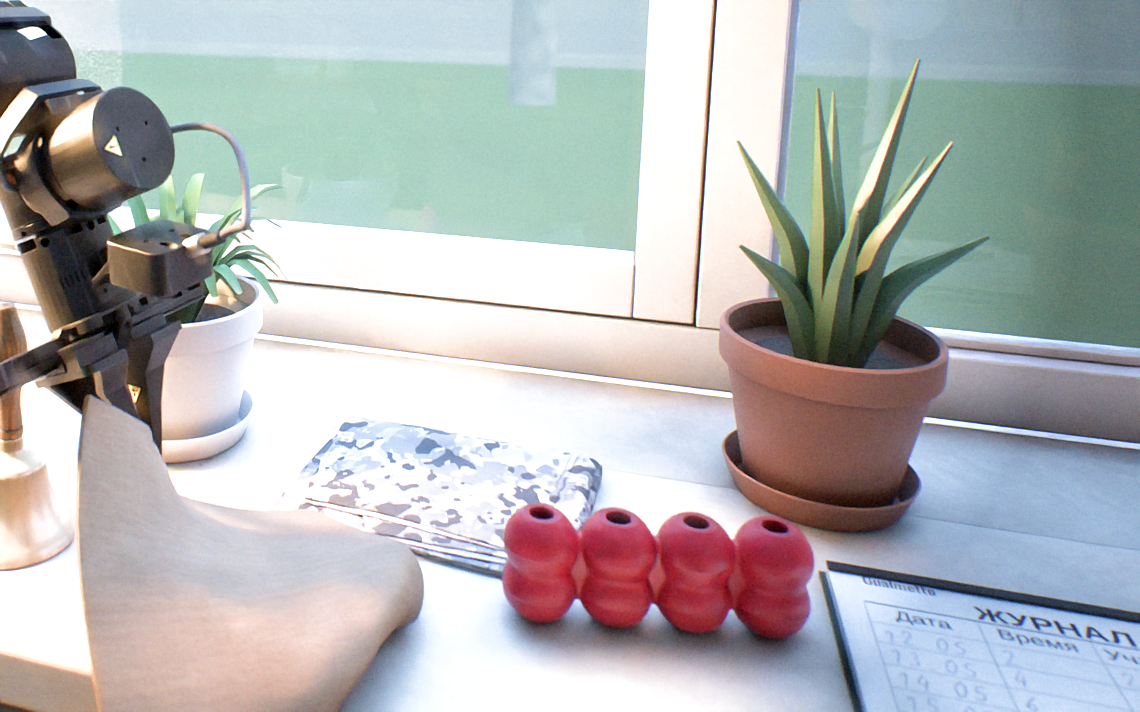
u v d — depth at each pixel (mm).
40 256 624
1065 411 829
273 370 968
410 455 790
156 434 642
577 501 713
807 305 719
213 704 494
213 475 780
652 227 912
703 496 747
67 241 623
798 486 709
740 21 861
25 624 613
